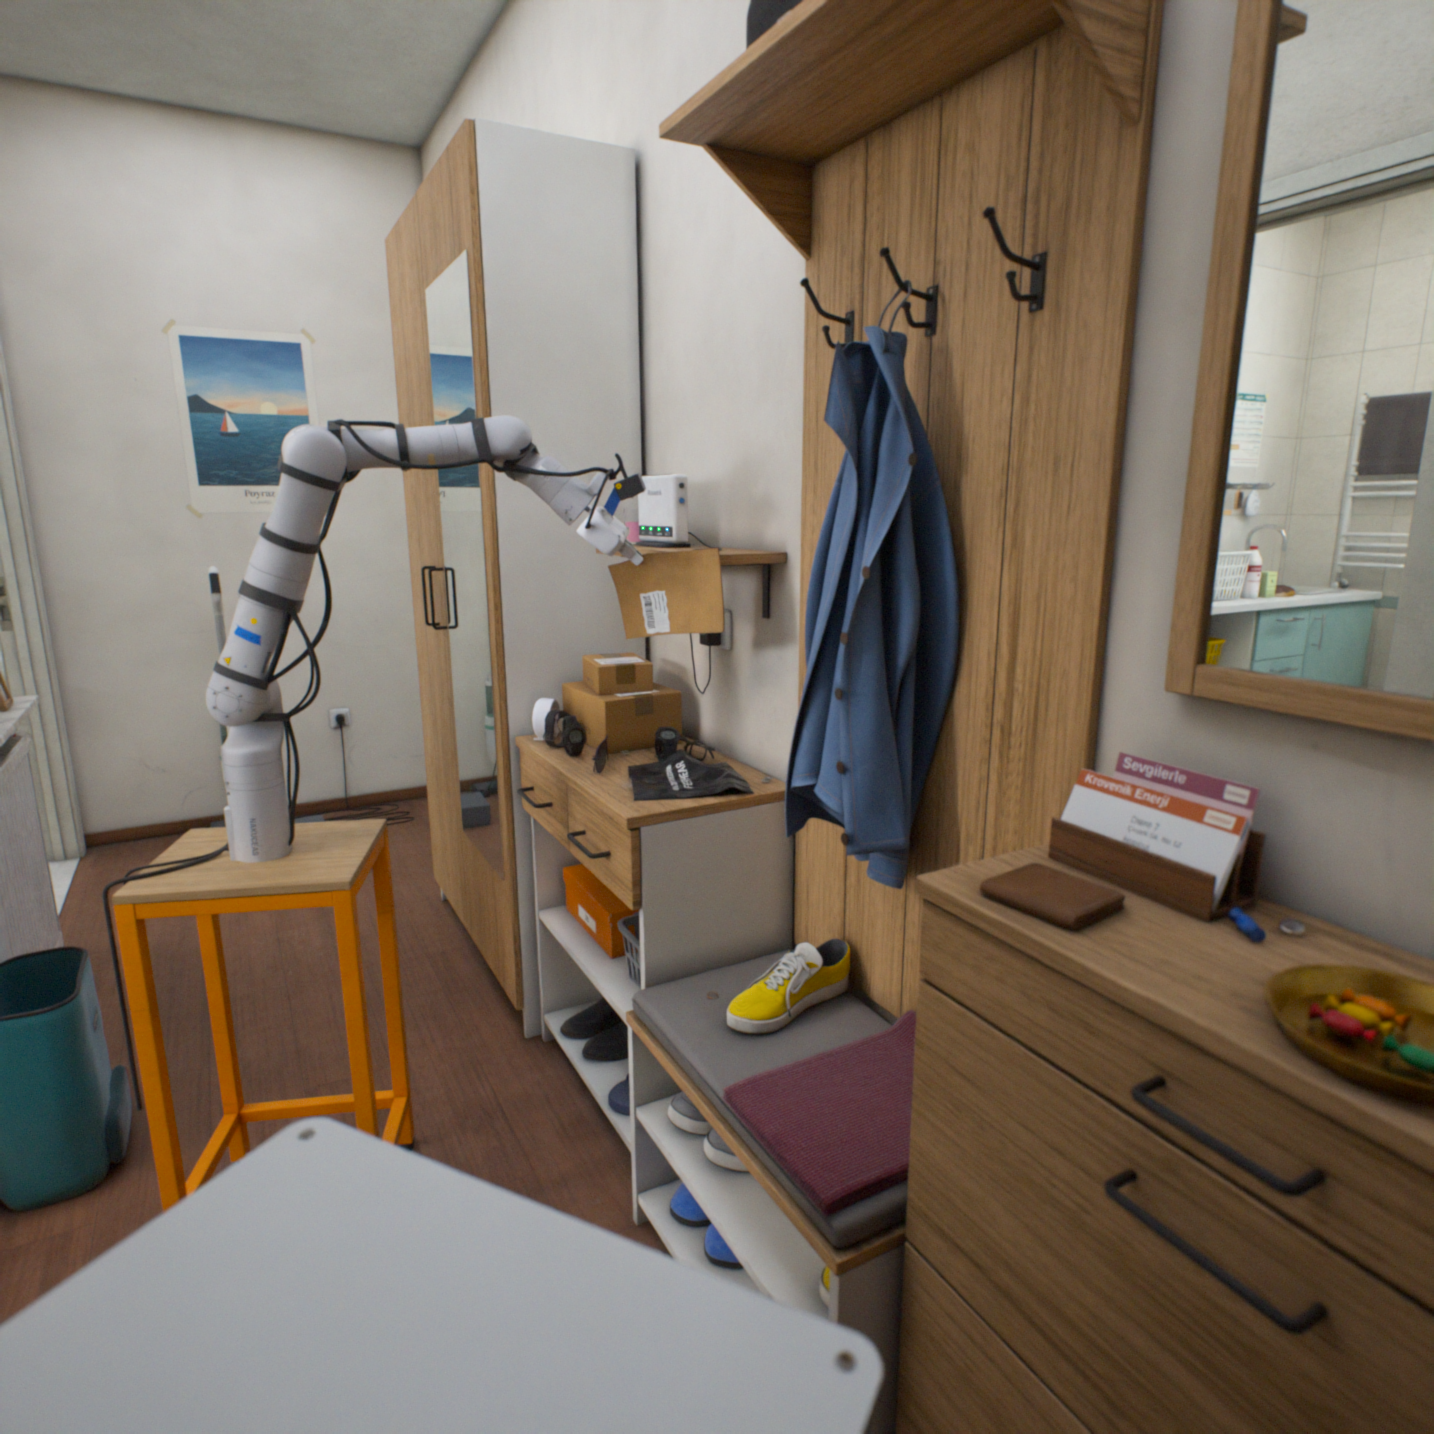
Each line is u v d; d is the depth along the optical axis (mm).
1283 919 884
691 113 1278
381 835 1745
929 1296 1090
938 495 1262
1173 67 955
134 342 3428
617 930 1983
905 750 1314
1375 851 867
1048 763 1181
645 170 2026
